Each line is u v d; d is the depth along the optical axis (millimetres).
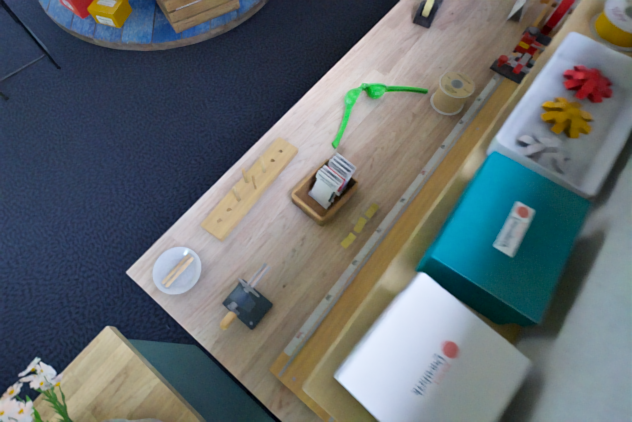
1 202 1870
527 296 328
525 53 1002
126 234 1799
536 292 329
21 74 2218
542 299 327
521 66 1000
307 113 997
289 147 927
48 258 1750
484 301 348
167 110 2107
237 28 2375
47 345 1592
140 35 2274
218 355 748
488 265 340
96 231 1806
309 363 726
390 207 883
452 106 966
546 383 292
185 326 771
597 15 570
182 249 818
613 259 323
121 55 2280
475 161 465
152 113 2098
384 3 2470
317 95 1022
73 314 1645
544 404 278
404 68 1062
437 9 1096
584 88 489
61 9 2371
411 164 931
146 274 817
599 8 579
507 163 384
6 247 1773
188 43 2303
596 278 326
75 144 2013
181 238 851
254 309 776
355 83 1039
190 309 786
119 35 2274
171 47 2297
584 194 405
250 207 874
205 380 1140
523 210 362
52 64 2251
